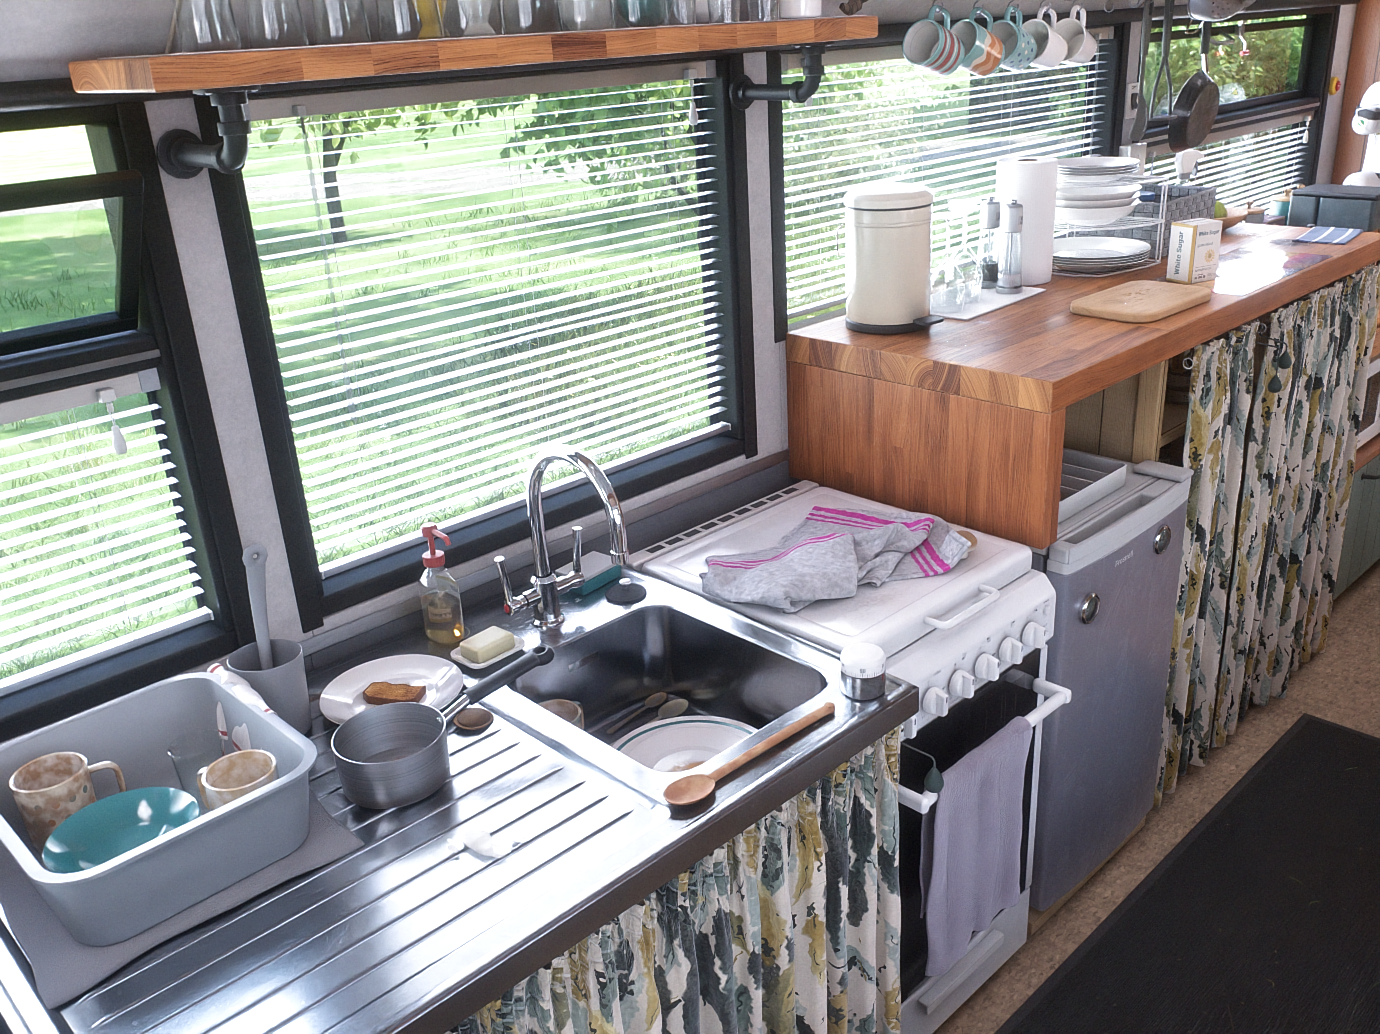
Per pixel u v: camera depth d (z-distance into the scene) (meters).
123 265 1.441
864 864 1.665
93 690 1.557
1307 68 3.919
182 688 1.547
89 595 1.553
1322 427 2.954
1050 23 2.695
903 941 1.986
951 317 2.368
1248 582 2.839
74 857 1.308
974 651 1.895
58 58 1.329
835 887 1.626
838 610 1.865
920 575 1.956
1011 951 2.309
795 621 1.833
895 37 2.336
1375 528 3.600
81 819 1.335
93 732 1.479
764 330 2.294
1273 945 2.364
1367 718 3.090
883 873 1.720
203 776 1.355
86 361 1.456
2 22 1.245
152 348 1.507
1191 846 2.652
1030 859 2.262
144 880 1.240
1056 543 2.115
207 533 1.614
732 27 1.687
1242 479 2.861
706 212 2.194
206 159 1.388
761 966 1.586
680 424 2.226
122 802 1.364
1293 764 2.914
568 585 1.878
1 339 1.420
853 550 1.969
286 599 1.718
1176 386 2.654
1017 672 2.040
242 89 1.301
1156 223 2.700
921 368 2.123
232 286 1.552
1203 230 2.503
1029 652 2.035
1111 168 2.622
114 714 1.494
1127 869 2.601
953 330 2.284
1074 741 2.287
